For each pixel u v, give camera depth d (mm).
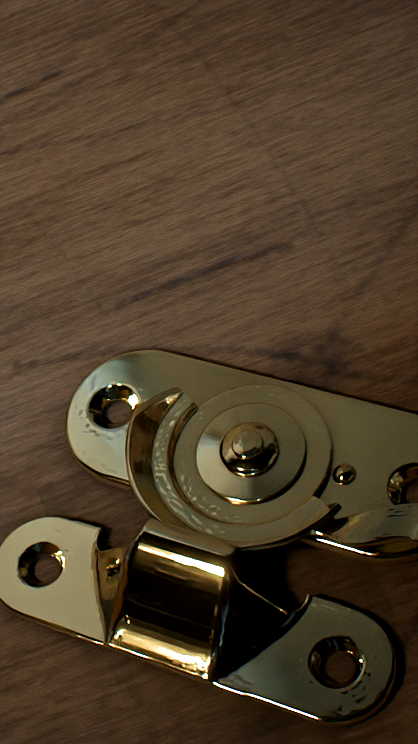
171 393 243
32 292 270
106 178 280
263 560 229
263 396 240
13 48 306
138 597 224
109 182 279
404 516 217
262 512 229
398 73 274
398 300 247
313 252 257
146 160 279
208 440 237
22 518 245
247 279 258
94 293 266
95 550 235
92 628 228
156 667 224
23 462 251
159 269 265
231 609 218
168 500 233
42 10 309
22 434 254
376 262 253
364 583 222
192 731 217
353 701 211
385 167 263
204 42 292
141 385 249
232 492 231
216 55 289
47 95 296
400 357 241
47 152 287
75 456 245
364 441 232
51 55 301
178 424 241
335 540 218
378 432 232
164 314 259
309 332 249
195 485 235
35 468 249
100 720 222
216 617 218
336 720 210
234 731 216
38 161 287
